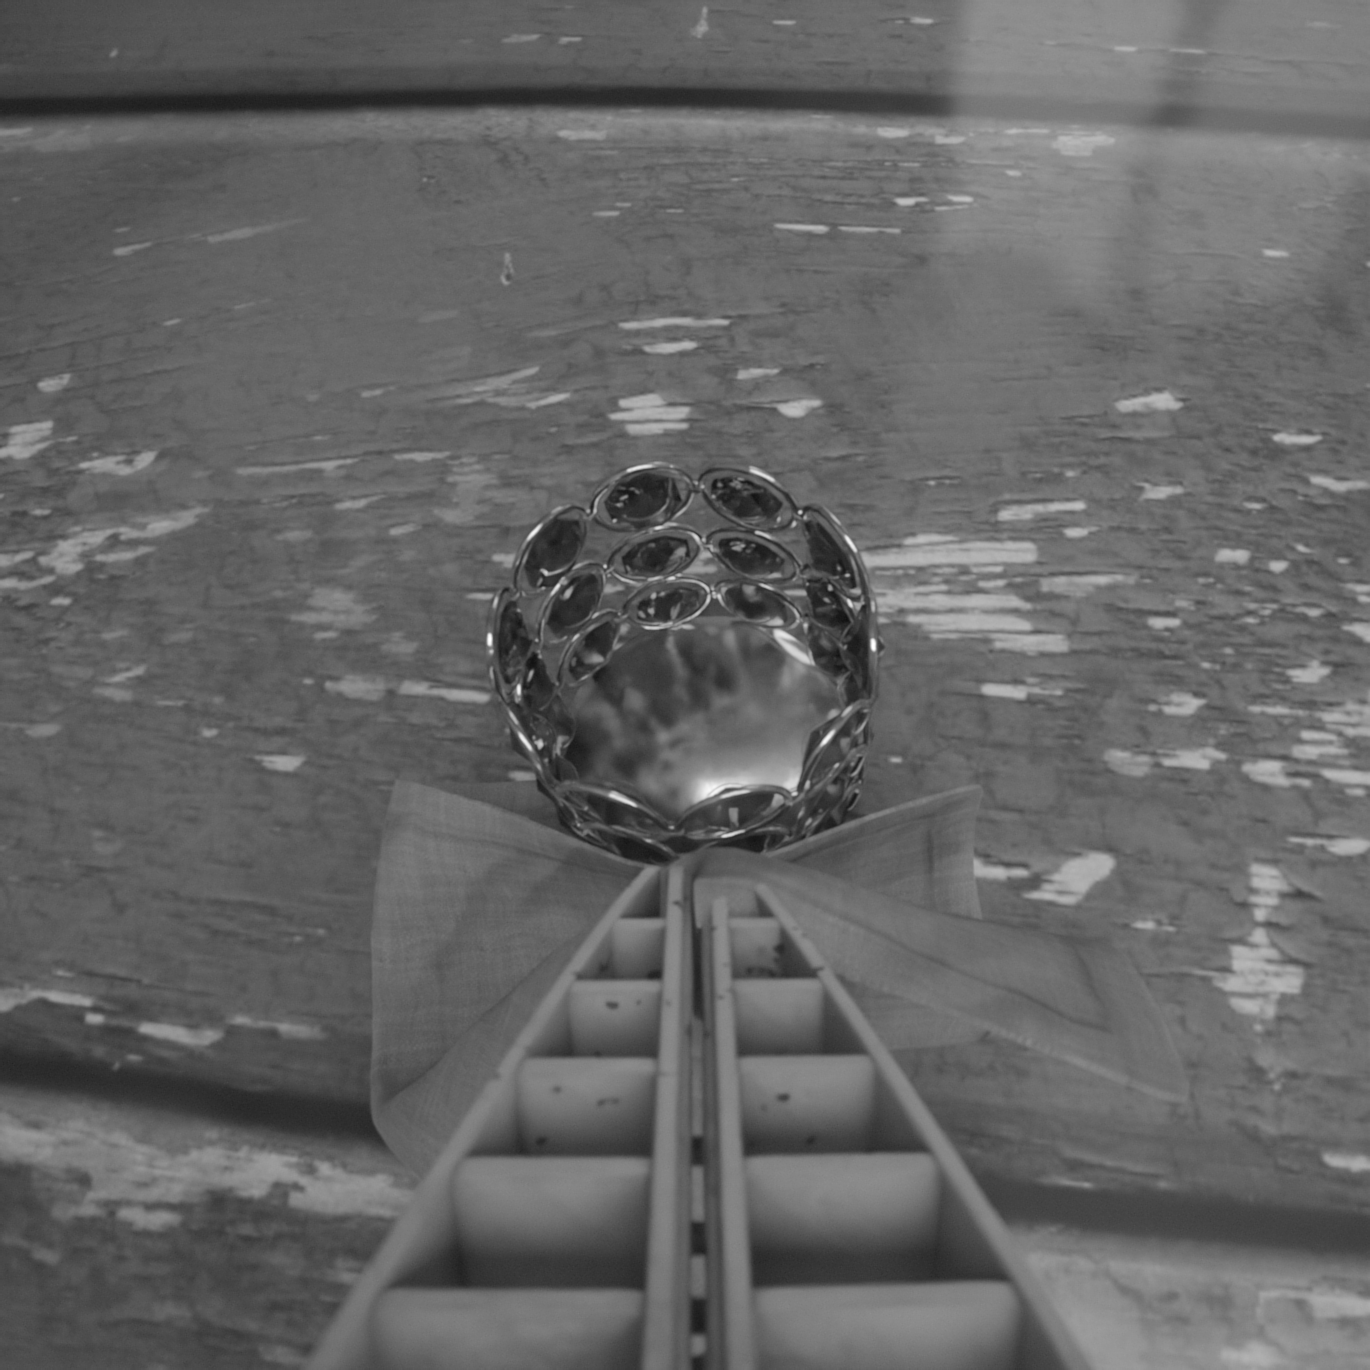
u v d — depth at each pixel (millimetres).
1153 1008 149
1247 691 264
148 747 278
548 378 317
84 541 306
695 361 316
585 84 367
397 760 272
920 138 346
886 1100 98
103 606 296
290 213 352
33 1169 238
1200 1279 215
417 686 280
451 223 345
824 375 310
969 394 305
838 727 189
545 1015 107
